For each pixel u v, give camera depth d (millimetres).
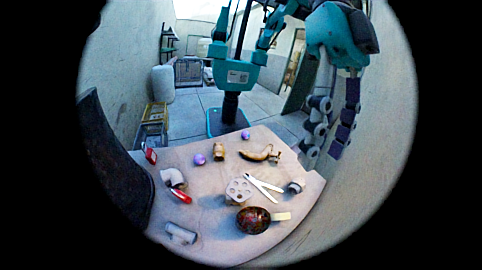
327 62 68
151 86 1216
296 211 139
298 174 263
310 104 82
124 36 280
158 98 1187
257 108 1912
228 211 140
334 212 57
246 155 296
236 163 283
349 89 85
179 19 2828
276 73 2808
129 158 83
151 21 714
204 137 1033
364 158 110
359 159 131
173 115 1189
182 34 3299
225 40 620
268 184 229
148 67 1030
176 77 2012
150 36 864
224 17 489
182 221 75
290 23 2095
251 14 3289
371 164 68
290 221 112
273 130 1406
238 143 363
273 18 301
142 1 271
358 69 67
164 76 1117
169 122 1052
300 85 1694
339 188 121
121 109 380
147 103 1010
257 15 3031
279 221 117
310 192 192
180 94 1747
